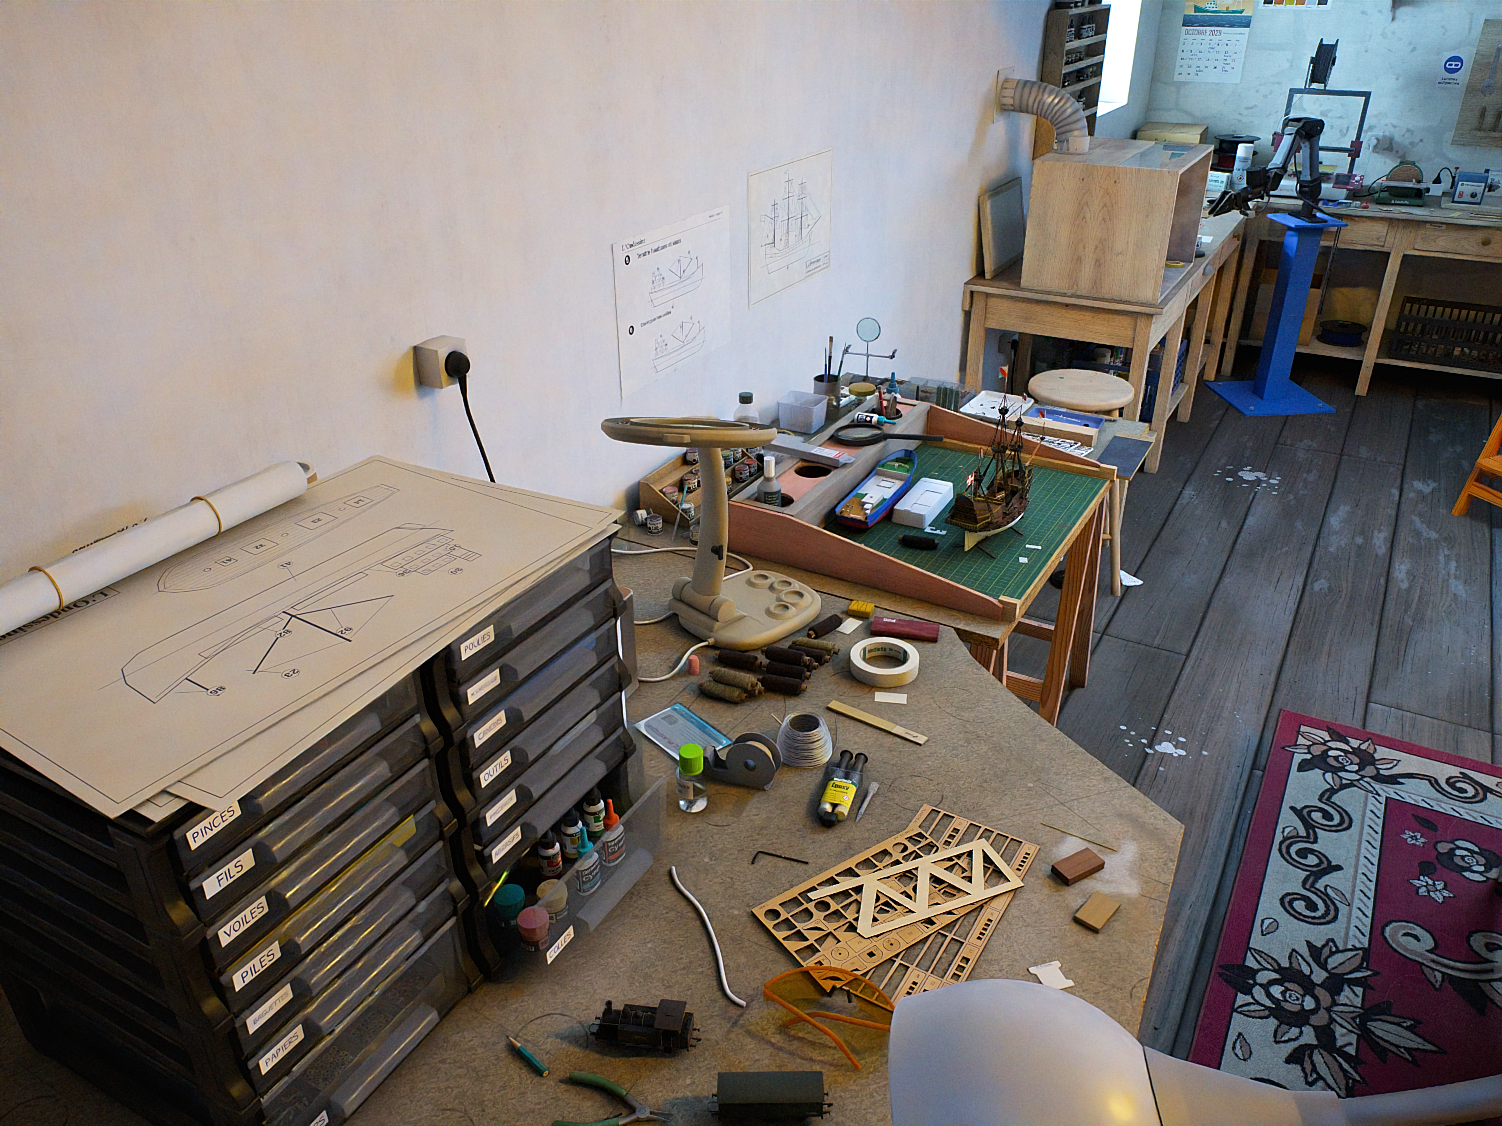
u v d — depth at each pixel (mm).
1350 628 3388
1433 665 3213
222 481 1472
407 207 1637
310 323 1535
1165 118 5564
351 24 1483
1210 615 3460
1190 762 2841
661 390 2336
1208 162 3817
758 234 2534
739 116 2355
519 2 1736
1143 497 4201
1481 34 4821
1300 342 5219
